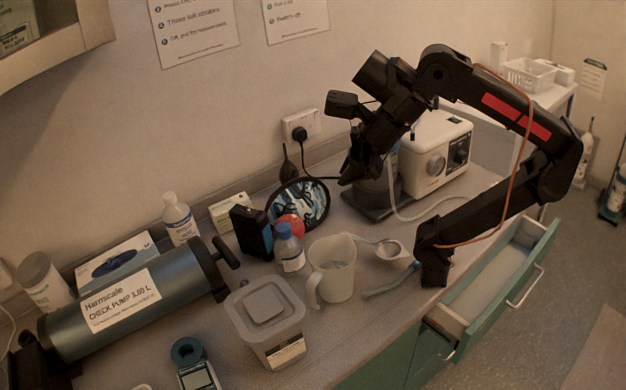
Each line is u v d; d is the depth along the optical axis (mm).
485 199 553
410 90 471
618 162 1810
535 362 1265
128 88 678
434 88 444
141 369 562
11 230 591
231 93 851
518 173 518
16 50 283
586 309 1414
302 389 532
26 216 612
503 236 810
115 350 595
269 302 519
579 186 2208
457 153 907
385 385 832
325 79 1013
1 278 572
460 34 1324
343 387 645
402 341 723
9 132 520
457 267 719
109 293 570
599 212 1930
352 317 650
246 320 505
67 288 655
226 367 574
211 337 630
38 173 604
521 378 1220
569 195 2192
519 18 1613
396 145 794
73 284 742
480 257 745
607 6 1520
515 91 442
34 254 610
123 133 715
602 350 1188
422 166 843
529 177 478
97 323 536
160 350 602
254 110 915
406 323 627
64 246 709
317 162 1115
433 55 423
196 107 808
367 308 664
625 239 1729
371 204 868
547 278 1647
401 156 881
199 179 900
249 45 819
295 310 511
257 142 966
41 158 597
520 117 429
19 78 300
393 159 914
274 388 536
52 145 606
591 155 2148
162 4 635
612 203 1842
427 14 1152
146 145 765
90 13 330
